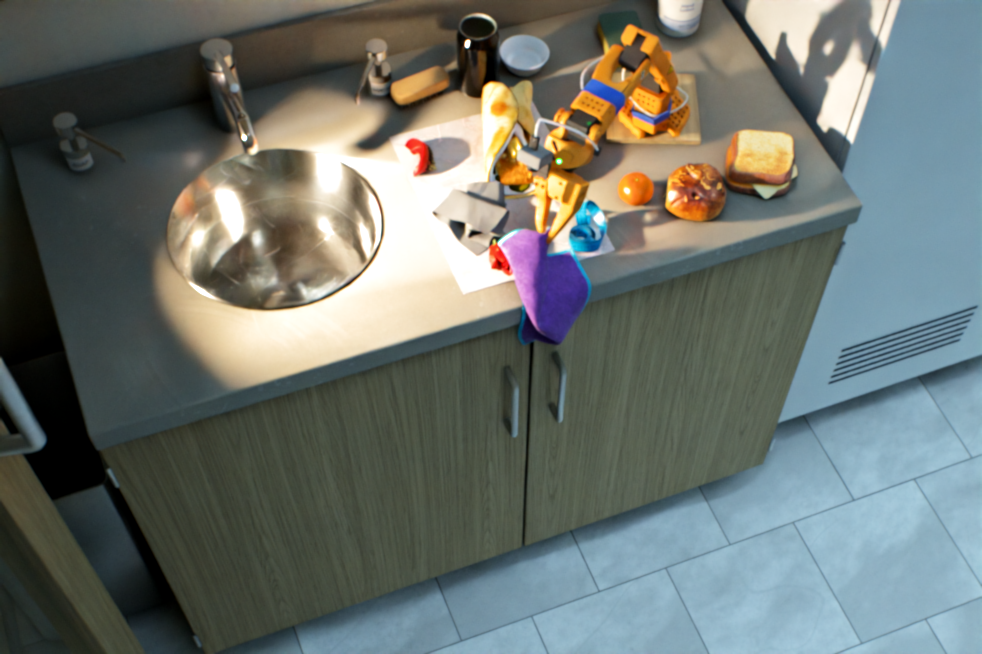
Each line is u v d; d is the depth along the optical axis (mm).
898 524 2649
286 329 1735
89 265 1774
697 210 1842
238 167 1898
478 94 1955
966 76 1893
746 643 2498
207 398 1673
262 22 1882
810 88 1978
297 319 1744
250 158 1896
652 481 2443
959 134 2013
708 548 2599
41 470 2455
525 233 1744
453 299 1774
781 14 1989
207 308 1746
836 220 1906
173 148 1891
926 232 2225
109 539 2219
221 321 1736
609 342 1968
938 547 2626
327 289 1936
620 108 1698
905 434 2763
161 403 1665
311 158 1903
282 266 1954
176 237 1833
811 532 2630
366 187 1869
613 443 2251
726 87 2012
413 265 1801
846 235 2130
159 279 1767
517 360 1909
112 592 2367
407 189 1872
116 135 1898
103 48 1814
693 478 2505
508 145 1865
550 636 2485
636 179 1853
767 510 2651
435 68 1953
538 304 1756
